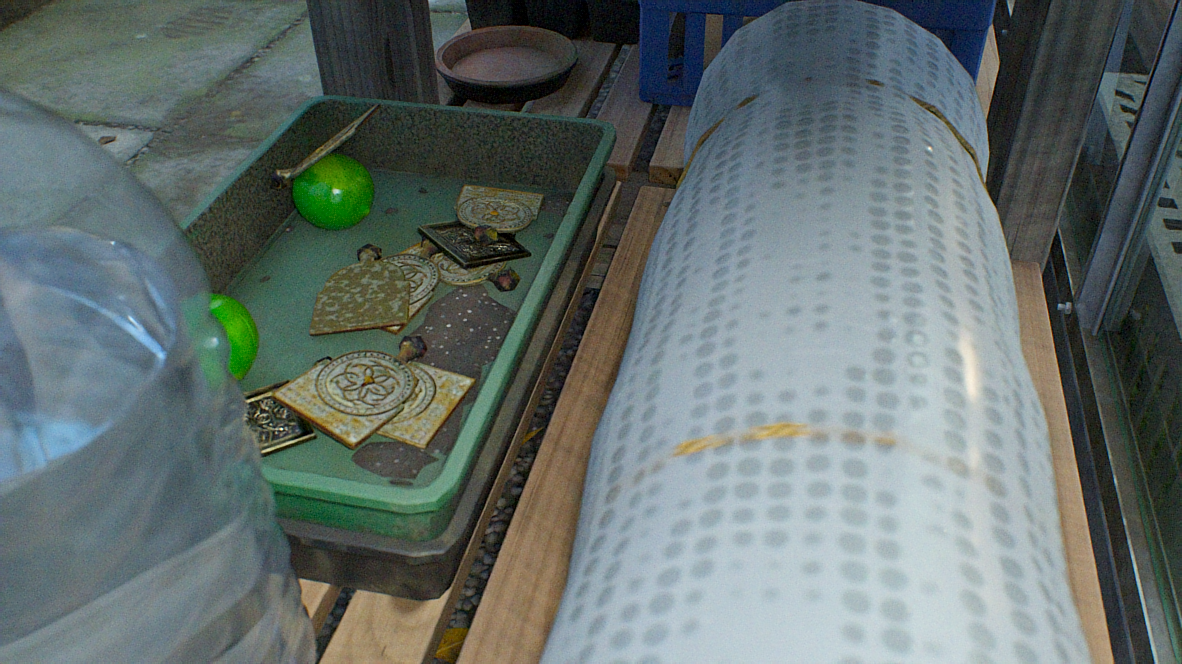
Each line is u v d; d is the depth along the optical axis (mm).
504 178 778
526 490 582
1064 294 948
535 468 596
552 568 538
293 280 680
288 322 644
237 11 1895
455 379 595
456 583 537
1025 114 693
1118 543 716
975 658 292
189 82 1653
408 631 509
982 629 303
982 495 351
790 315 411
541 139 755
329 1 760
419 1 863
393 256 688
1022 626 318
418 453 550
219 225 668
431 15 1865
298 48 1755
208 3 1929
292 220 742
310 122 771
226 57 1730
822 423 357
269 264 695
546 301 645
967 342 420
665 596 323
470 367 605
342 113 782
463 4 1907
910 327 406
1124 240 858
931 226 472
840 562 307
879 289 422
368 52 781
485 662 494
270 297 666
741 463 351
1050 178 716
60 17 1884
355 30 769
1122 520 714
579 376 659
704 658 292
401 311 634
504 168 774
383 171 797
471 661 495
